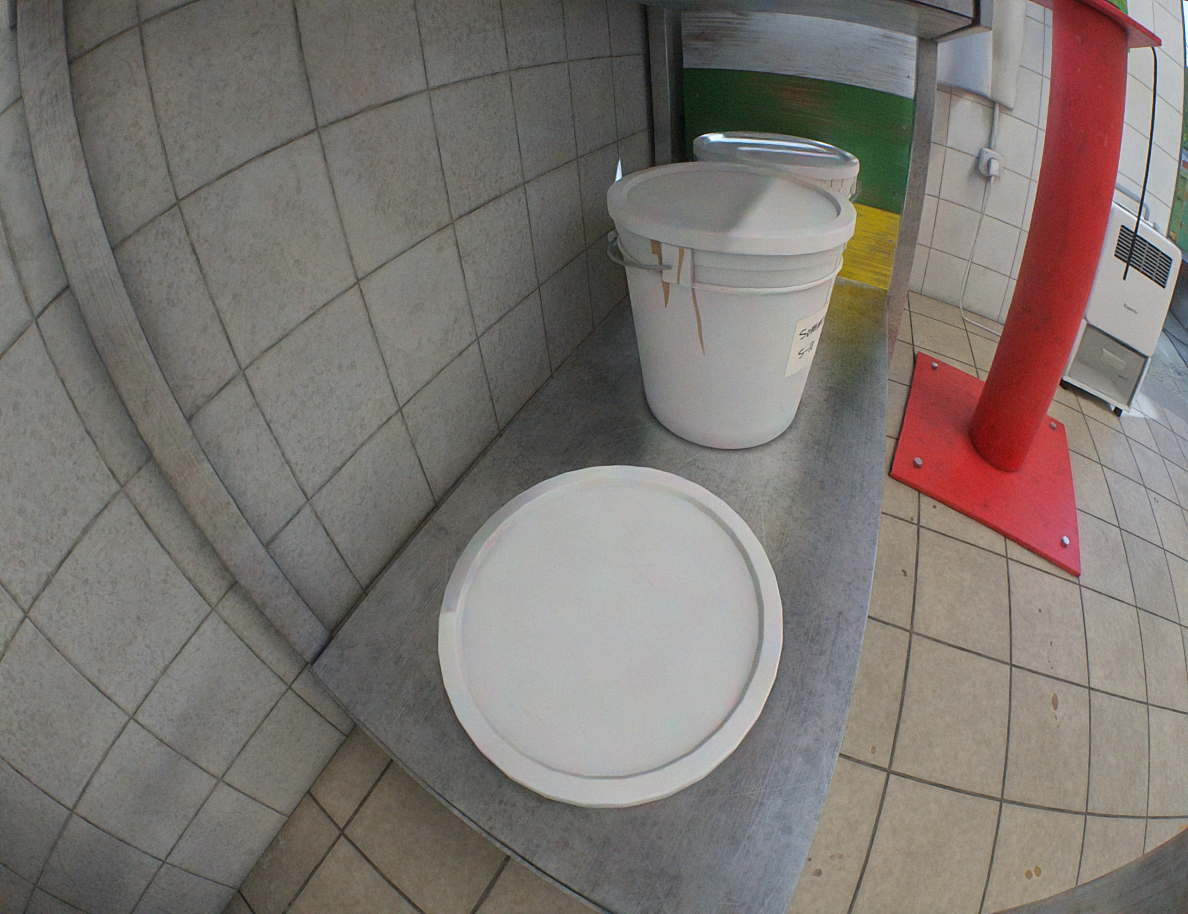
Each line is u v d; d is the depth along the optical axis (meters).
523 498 0.541
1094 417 0.793
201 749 0.339
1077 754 0.344
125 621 0.263
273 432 0.393
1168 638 0.356
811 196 0.498
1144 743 0.276
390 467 0.547
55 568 0.195
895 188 0.767
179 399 0.296
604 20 0.664
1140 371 0.671
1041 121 0.721
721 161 0.646
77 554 0.216
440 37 0.419
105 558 0.243
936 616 0.576
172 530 0.306
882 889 0.347
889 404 0.916
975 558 0.626
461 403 0.637
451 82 0.458
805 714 0.352
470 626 0.440
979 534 0.655
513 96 0.552
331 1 0.294
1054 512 0.628
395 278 0.484
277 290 0.361
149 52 0.172
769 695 0.371
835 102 0.738
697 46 0.812
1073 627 0.479
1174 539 0.474
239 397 0.352
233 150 0.278
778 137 0.782
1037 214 0.504
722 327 0.467
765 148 0.709
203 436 0.325
